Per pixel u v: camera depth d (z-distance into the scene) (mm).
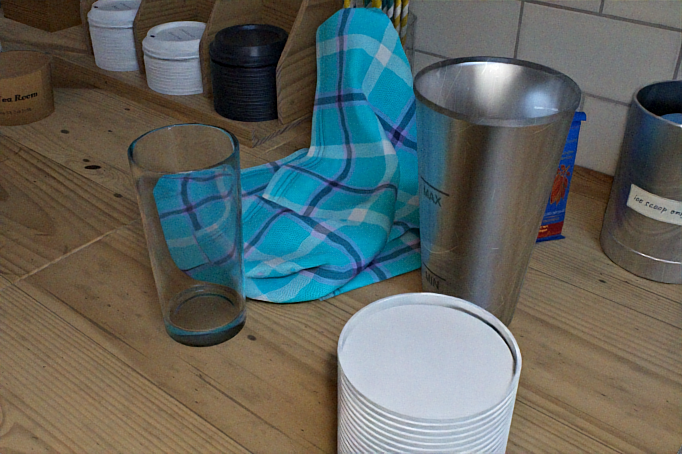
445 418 300
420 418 301
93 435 431
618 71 653
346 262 536
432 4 744
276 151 743
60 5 1055
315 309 531
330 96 679
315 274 536
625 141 548
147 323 517
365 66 650
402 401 316
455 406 314
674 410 450
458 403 316
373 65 654
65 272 568
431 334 353
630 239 558
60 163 719
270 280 545
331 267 529
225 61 755
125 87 846
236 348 495
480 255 457
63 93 868
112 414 445
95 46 908
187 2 915
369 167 659
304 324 517
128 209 647
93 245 599
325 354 491
